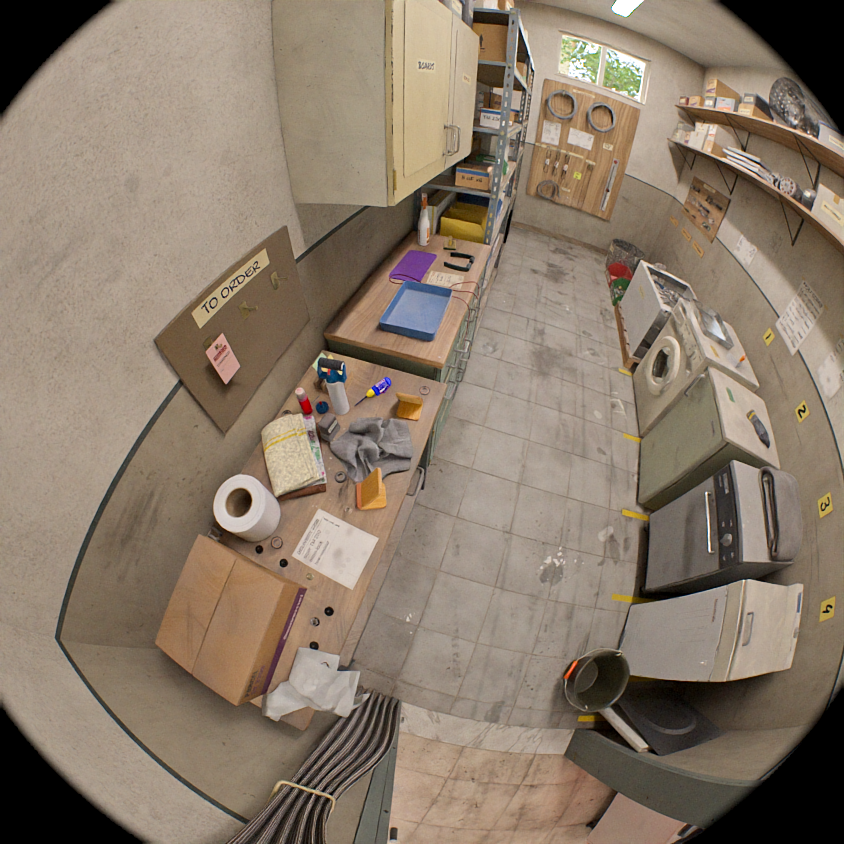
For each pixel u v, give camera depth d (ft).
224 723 1.266
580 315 8.725
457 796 2.344
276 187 2.030
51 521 0.869
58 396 0.915
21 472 0.671
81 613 0.969
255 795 0.621
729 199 4.303
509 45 2.096
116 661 1.055
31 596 0.566
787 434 2.841
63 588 0.867
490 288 8.583
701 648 2.011
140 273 1.260
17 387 0.625
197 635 1.485
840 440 1.414
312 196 2.216
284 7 0.714
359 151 1.800
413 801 2.289
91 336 1.064
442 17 1.211
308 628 2.036
